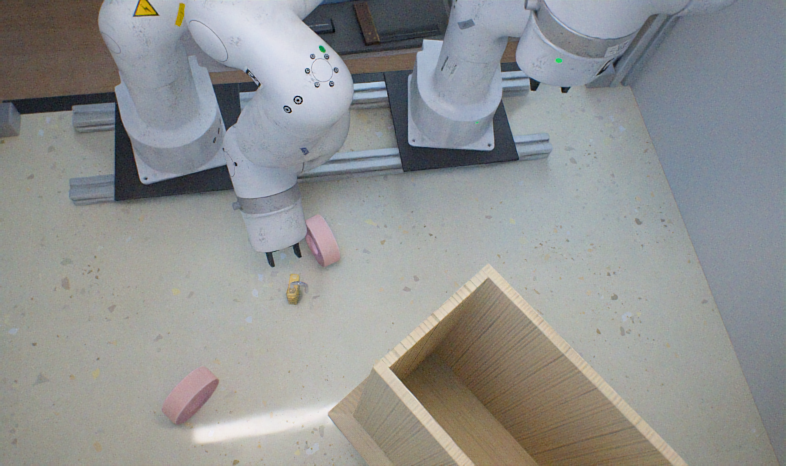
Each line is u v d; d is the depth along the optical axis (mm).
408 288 900
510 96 1058
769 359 844
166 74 740
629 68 1062
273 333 854
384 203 954
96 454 771
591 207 986
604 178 1011
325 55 553
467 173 990
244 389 820
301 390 826
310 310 873
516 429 783
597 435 612
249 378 826
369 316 877
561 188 995
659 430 850
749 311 871
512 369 677
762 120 811
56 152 936
